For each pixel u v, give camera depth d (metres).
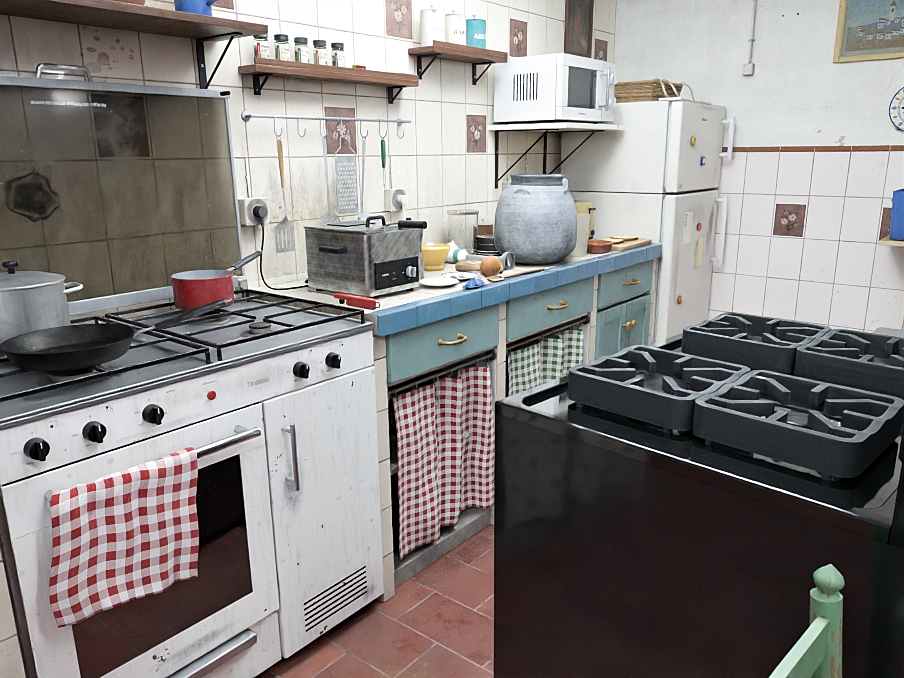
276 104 2.212
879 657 0.768
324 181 2.408
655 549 0.950
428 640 1.942
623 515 0.977
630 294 3.077
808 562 0.804
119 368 1.361
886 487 0.839
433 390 2.160
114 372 1.353
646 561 0.964
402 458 2.091
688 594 0.926
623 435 0.998
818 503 0.784
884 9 3.022
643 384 1.079
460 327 2.166
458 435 2.268
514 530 1.137
